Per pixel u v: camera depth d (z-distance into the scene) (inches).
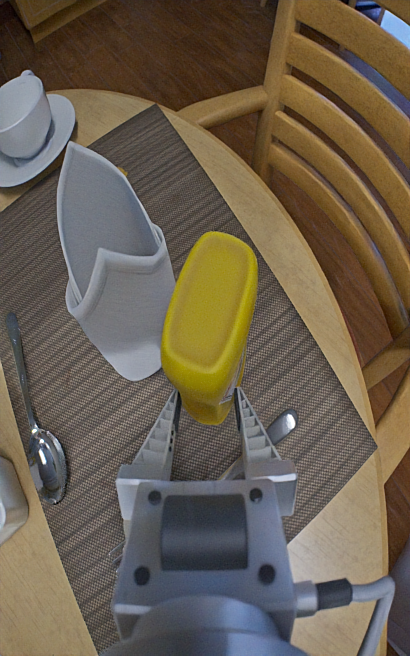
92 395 11.46
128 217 10.91
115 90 60.16
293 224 13.62
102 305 6.72
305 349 11.77
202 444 10.83
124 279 6.48
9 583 9.32
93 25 70.50
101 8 73.47
